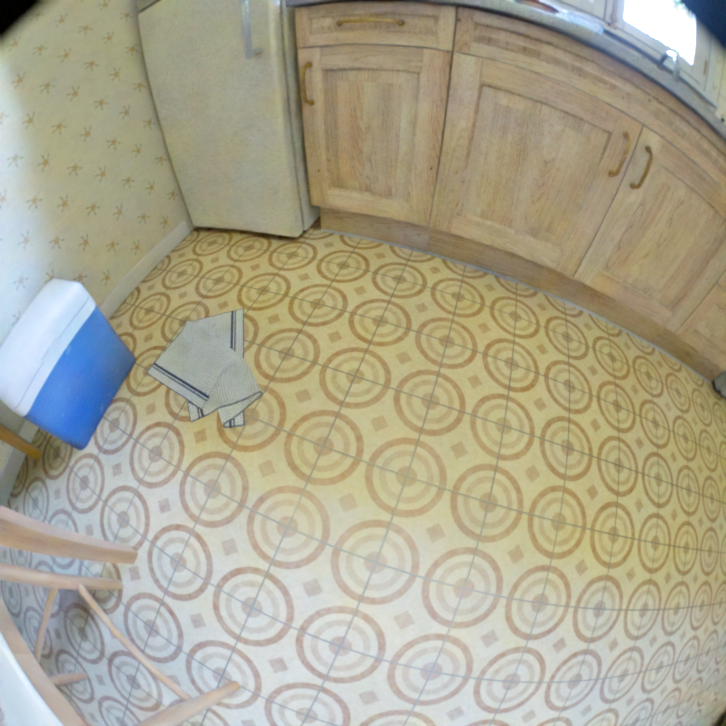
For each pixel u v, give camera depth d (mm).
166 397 770
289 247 1084
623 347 870
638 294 715
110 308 923
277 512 632
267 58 482
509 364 823
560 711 339
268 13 349
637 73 213
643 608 442
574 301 939
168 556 564
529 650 453
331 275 997
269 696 416
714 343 625
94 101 426
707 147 221
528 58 350
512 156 601
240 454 696
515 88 437
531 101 452
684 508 562
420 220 890
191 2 271
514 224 772
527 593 526
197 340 853
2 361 433
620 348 867
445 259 1048
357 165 795
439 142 650
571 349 856
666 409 741
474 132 593
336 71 544
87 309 589
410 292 957
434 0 281
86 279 778
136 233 917
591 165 509
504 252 923
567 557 556
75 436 633
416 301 937
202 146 778
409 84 532
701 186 322
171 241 1099
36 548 270
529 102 456
